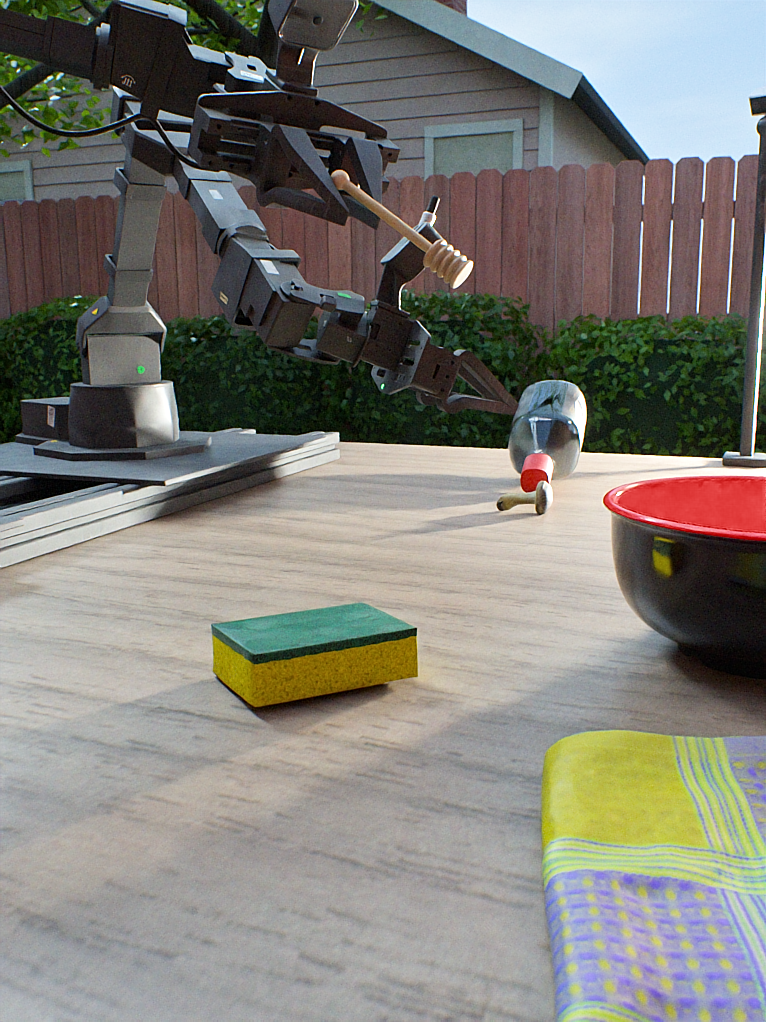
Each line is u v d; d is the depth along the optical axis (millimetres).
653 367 4513
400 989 302
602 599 715
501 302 5261
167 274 5985
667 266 4917
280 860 374
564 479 1239
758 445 4438
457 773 445
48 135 7192
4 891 355
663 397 4473
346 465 1372
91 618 680
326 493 1155
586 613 682
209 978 308
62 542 883
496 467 1342
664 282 4937
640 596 563
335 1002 296
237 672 527
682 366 4471
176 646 621
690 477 672
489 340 4743
